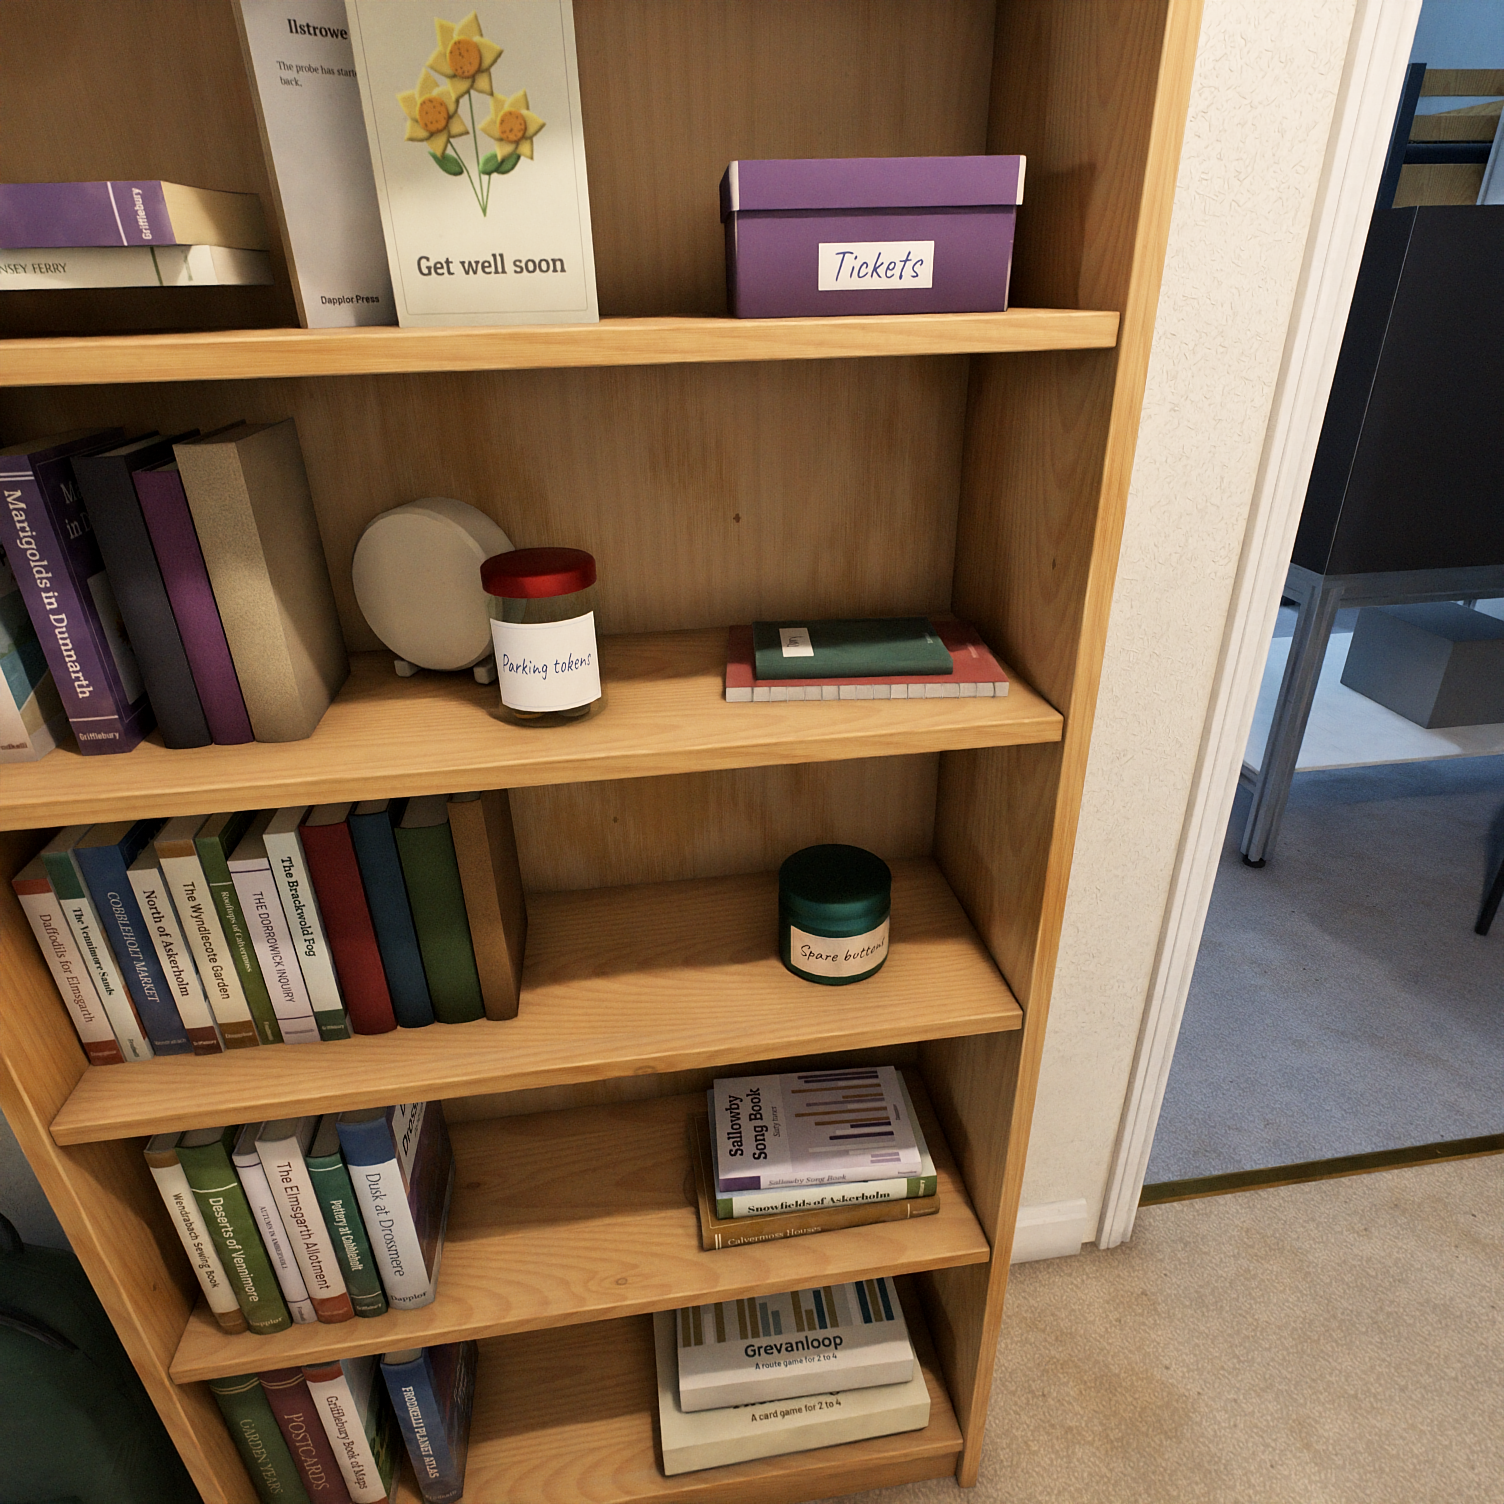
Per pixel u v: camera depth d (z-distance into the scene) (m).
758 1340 1.071
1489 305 1.713
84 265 0.532
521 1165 1.026
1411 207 1.634
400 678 0.766
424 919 0.745
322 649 0.711
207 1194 0.781
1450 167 3.333
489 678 0.747
